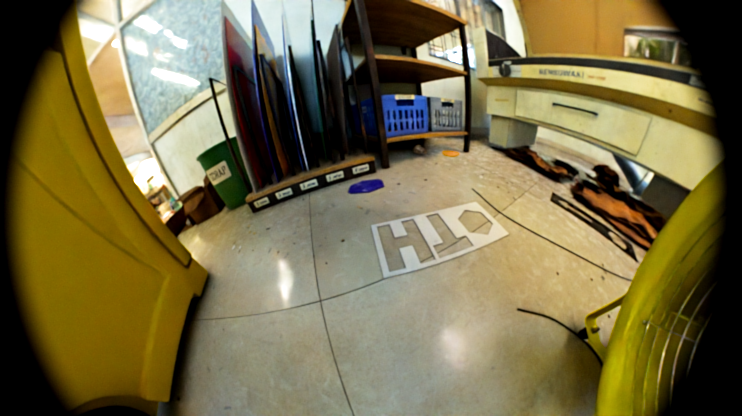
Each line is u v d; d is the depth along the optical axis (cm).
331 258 31.0
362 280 25.9
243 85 34.9
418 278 24.2
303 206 50.9
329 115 87.3
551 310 10.0
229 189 56.3
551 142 114.5
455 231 30.8
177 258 18.2
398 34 48.8
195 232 52.4
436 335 15.6
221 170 49.5
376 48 65.3
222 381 7.9
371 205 44.8
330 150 57.8
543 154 78.3
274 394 9.0
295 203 53.8
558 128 31.0
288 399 8.8
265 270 29.6
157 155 45.5
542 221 25.2
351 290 24.4
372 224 37.9
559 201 28.5
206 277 26.1
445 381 9.7
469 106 59.8
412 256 28.0
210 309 19.4
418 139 116.9
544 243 20.2
